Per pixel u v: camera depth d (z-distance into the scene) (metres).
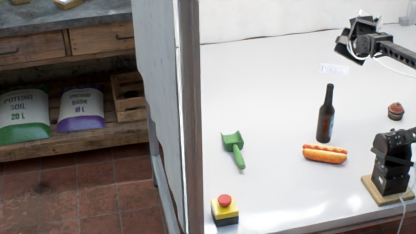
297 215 1.604
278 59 2.363
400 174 1.615
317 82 2.205
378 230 2.567
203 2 2.373
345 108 2.052
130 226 2.623
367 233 2.553
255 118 2.008
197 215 1.455
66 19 2.455
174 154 1.457
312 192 1.682
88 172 2.950
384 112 2.026
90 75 3.399
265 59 2.364
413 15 2.610
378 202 1.616
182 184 1.382
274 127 1.961
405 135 1.499
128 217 2.672
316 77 2.237
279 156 1.828
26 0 2.612
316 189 1.693
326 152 1.773
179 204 1.536
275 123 1.981
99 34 2.554
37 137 2.859
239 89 2.171
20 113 2.910
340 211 1.612
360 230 2.569
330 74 2.255
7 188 2.849
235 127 1.965
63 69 3.375
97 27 2.531
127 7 2.544
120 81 3.138
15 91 3.077
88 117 2.947
